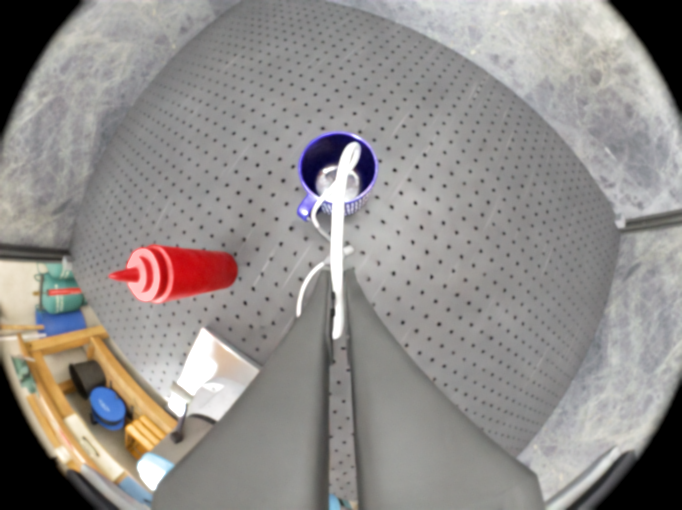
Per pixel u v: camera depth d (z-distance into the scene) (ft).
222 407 0.816
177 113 1.138
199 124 1.132
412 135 1.132
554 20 0.437
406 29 1.181
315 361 0.192
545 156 1.139
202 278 0.765
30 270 1.747
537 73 0.880
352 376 0.183
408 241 1.104
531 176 1.129
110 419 1.977
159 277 0.540
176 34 1.016
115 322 1.066
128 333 1.065
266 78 1.148
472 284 1.095
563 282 1.097
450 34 1.057
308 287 1.091
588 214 1.123
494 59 1.031
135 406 2.722
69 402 1.713
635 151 0.584
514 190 1.122
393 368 0.180
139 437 2.112
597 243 1.113
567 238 1.112
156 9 0.645
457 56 1.171
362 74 1.151
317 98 1.140
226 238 1.100
